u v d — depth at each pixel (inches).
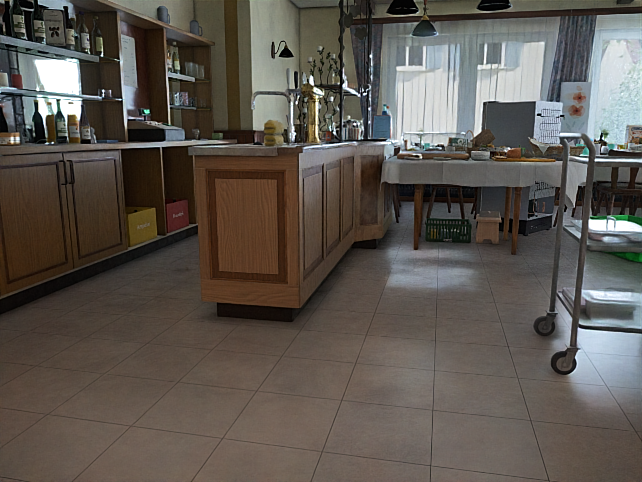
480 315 112.21
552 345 96.19
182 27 216.84
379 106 293.41
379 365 88.14
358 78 285.95
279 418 71.75
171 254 169.28
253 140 230.82
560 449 64.43
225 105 231.38
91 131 143.85
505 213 188.64
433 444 65.65
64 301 121.85
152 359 90.53
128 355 92.15
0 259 109.33
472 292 128.45
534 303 120.02
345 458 62.86
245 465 61.53
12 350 94.16
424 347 95.51
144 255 167.93
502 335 101.06
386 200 184.19
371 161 167.65
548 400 76.34
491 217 187.40
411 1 187.60
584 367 87.07
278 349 94.75
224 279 107.31
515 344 96.73
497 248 177.43
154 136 174.49
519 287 132.51
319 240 119.78
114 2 171.62
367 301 121.74
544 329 99.86
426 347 95.51
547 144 180.92
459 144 183.78
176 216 185.26
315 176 113.23
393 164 164.77
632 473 59.72
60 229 126.56
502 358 90.72
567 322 107.88
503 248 177.42
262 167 100.74
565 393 78.37
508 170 157.61
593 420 70.92
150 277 142.22
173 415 72.49
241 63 226.13
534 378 83.25
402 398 77.13
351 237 163.28
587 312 88.49
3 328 104.84
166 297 124.85
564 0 263.19
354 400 76.58
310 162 107.95
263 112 242.65
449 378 83.38
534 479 58.84
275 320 108.99
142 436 67.42
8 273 111.26
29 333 102.23
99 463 61.82
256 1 227.29
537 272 146.75
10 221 111.49
